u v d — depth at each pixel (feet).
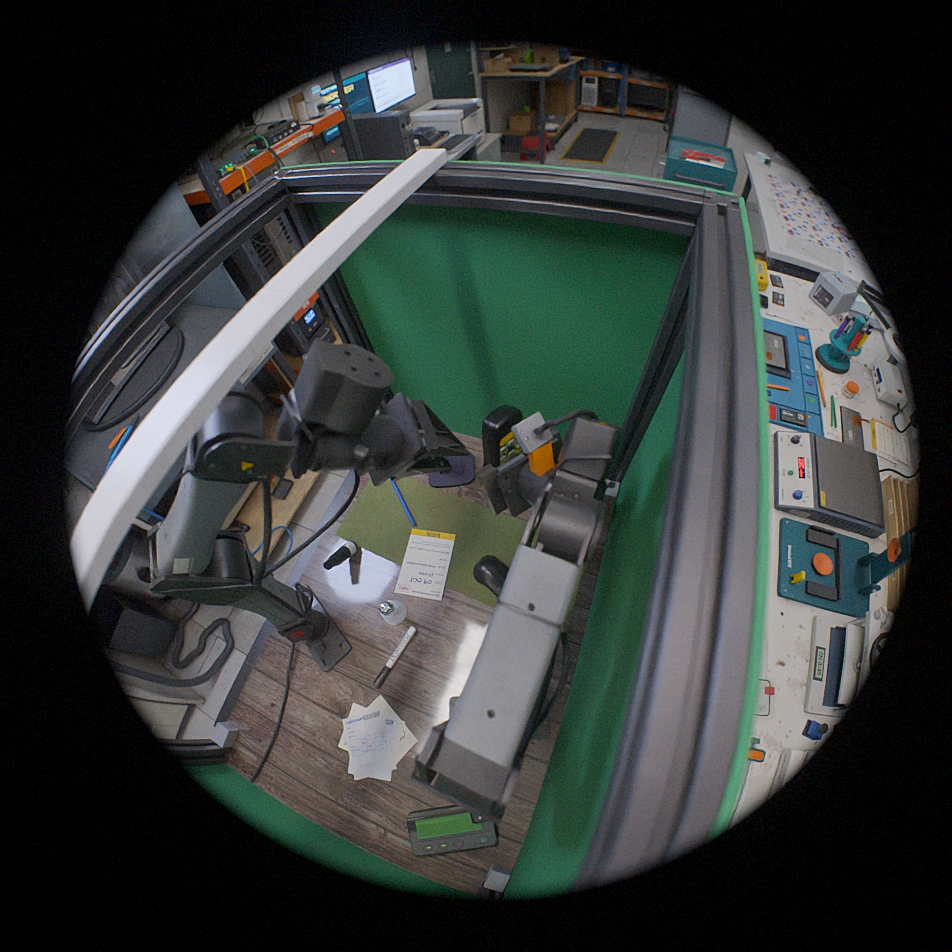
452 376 2.628
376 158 5.535
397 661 2.401
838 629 2.105
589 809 0.965
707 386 0.732
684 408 0.809
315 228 1.846
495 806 0.897
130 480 0.664
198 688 4.547
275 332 0.910
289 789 2.027
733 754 0.430
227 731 2.109
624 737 0.535
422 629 2.493
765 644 2.188
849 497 2.431
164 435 0.715
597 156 11.849
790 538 2.470
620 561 1.862
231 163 3.081
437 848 1.820
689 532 0.588
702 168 5.572
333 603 2.620
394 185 1.208
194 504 1.037
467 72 9.150
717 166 5.658
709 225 1.045
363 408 1.072
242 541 1.597
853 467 2.543
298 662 2.428
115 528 0.634
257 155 3.313
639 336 1.828
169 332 3.715
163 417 0.741
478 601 2.559
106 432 3.171
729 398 0.750
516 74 9.349
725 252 1.016
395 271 2.002
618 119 14.261
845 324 2.938
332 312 2.277
